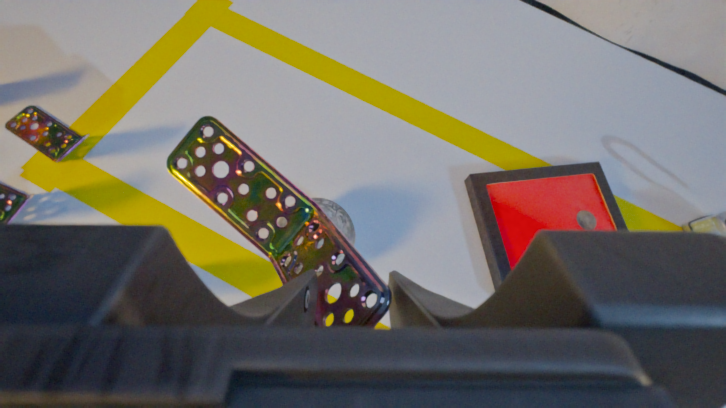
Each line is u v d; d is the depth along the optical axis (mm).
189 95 439
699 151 501
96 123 411
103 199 382
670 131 508
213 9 489
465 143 461
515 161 460
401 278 126
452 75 498
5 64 425
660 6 495
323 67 477
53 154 390
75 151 397
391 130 455
